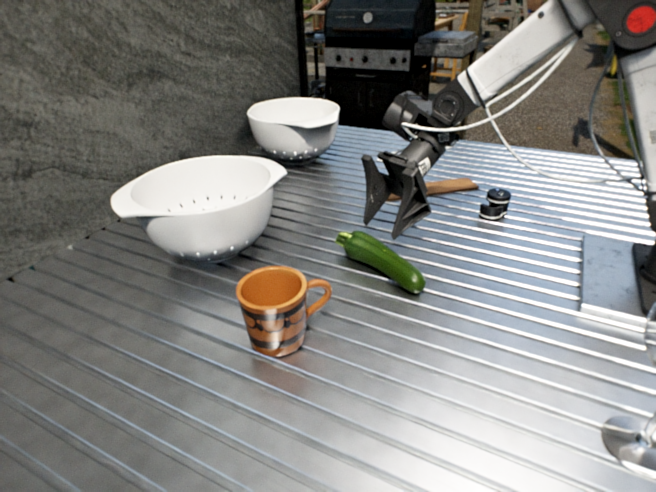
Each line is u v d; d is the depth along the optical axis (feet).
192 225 2.076
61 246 2.630
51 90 2.380
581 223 2.723
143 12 2.778
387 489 1.345
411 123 2.383
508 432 1.500
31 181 2.392
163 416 1.597
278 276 1.908
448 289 2.192
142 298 2.203
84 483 1.390
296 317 1.747
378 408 1.599
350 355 1.828
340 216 2.899
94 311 2.129
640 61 1.689
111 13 2.589
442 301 2.112
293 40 4.338
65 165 2.542
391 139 4.266
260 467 1.419
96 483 1.389
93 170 2.709
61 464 1.448
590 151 11.450
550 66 21.843
